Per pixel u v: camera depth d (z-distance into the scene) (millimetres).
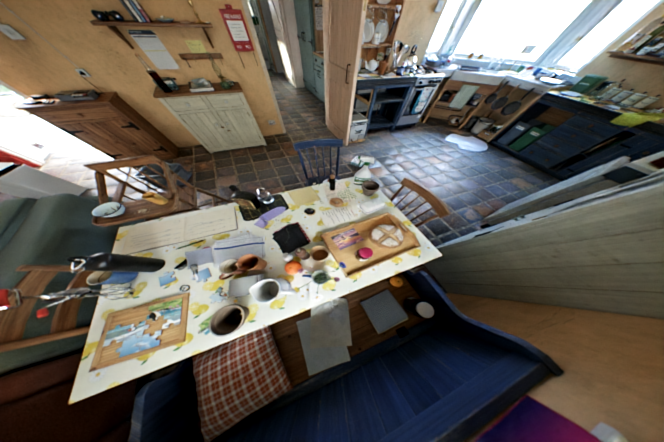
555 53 2236
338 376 724
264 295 593
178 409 599
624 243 477
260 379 637
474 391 435
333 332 818
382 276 715
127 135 1846
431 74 2229
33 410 588
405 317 855
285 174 2152
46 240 795
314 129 2922
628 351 427
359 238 816
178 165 1900
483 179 2255
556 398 383
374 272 725
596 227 510
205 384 621
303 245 766
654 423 295
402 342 806
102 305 610
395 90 2532
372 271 727
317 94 3735
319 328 826
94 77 1570
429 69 2294
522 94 2586
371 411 501
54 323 595
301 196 972
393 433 404
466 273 1070
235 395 600
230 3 1447
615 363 410
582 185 1022
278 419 608
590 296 590
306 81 3976
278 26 3422
